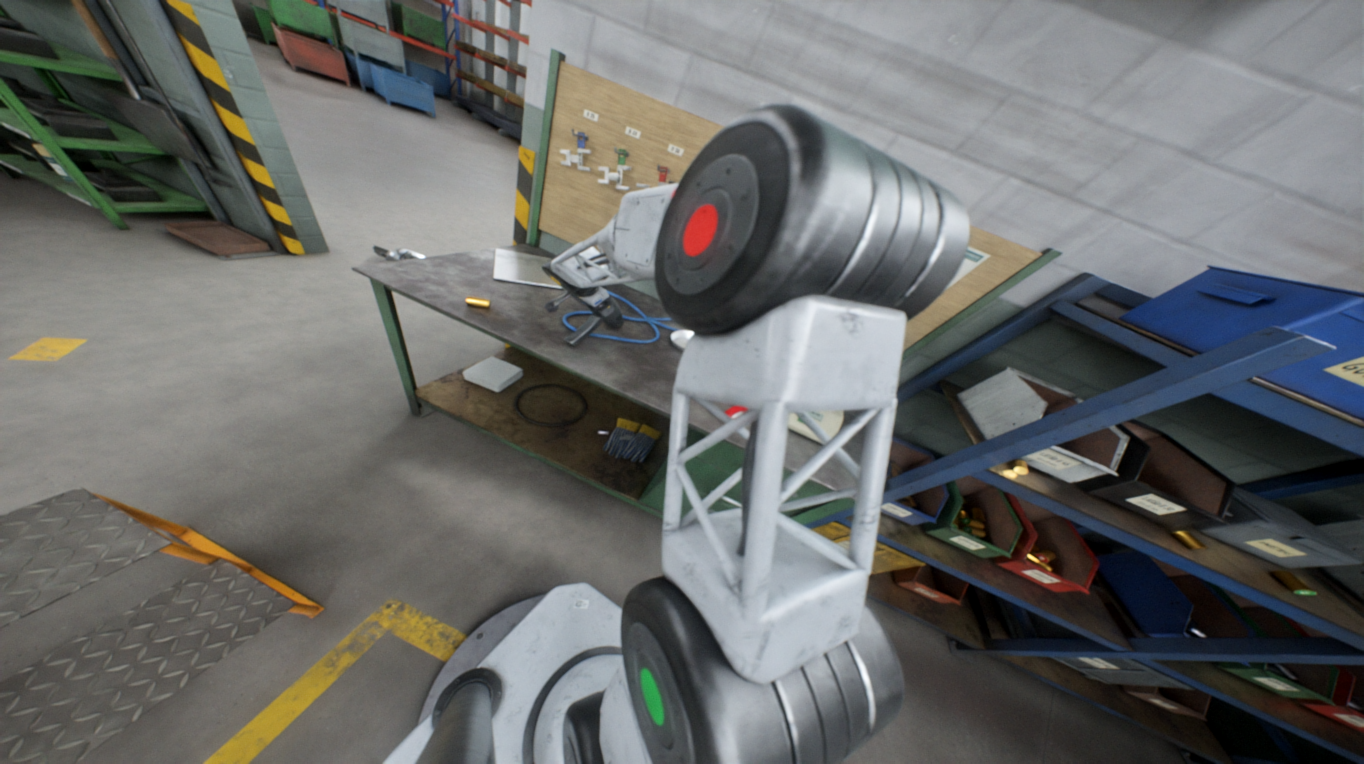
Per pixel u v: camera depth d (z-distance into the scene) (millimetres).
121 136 1737
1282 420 546
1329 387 593
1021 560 1094
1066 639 1200
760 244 134
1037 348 1052
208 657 715
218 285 1741
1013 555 1122
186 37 1355
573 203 1234
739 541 219
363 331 1810
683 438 224
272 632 886
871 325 163
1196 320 676
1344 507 1052
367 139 4496
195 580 795
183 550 743
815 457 170
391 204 3158
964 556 1145
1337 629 763
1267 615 1209
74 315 1379
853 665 187
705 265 164
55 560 639
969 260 944
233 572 825
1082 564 1123
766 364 148
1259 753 1339
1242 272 660
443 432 1494
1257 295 604
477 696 374
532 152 1183
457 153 5436
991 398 969
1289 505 1102
